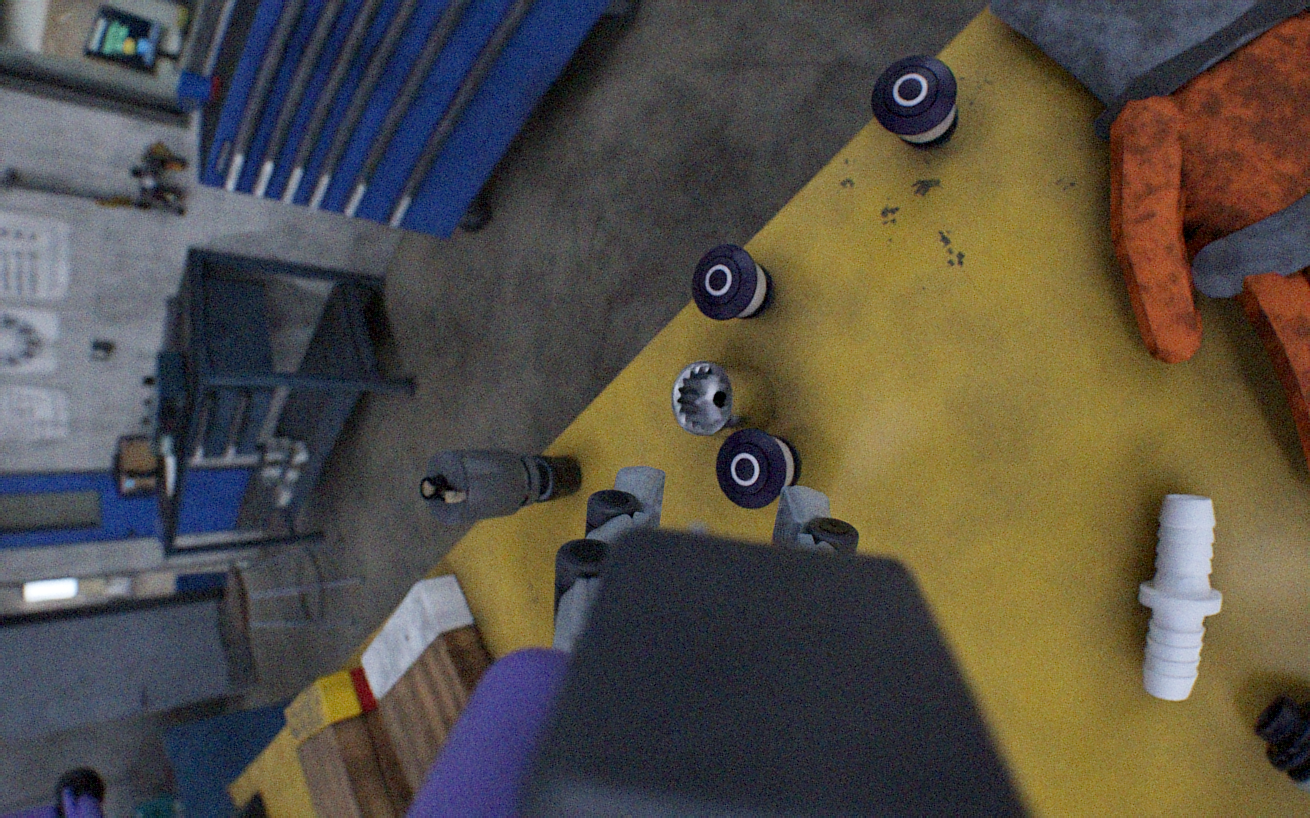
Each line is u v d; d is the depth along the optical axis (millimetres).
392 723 500
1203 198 160
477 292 2093
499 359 1993
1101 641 194
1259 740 150
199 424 1877
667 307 1523
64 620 3531
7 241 1473
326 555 3098
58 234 1579
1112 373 197
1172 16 155
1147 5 160
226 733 2515
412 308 2420
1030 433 218
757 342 305
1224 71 147
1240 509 164
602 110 1696
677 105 1509
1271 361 145
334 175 1502
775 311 298
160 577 5437
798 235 289
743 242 1376
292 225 2144
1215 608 152
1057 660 205
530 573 422
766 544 56
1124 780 181
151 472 2322
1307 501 148
